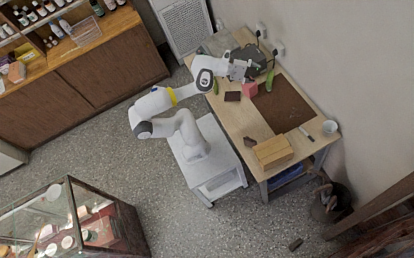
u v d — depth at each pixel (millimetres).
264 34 1885
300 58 1621
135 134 1359
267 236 2193
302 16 1372
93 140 3027
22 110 2652
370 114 1256
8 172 3083
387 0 868
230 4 2276
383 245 988
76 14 2564
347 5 1044
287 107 1778
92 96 2918
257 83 1916
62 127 3059
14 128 2778
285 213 2242
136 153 2825
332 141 1612
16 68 2387
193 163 1896
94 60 2587
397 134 1148
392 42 934
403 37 882
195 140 1566
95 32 2498
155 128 1486
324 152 1823
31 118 2774
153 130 1483
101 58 2604
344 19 1099
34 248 1515
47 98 2672
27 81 2416
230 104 1887
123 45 2598
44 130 2976
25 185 2958
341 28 1144
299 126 1683
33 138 2996
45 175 2958
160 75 3100
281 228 2197
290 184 2310
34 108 2696
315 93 1668
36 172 3005
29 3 2320
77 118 3053
